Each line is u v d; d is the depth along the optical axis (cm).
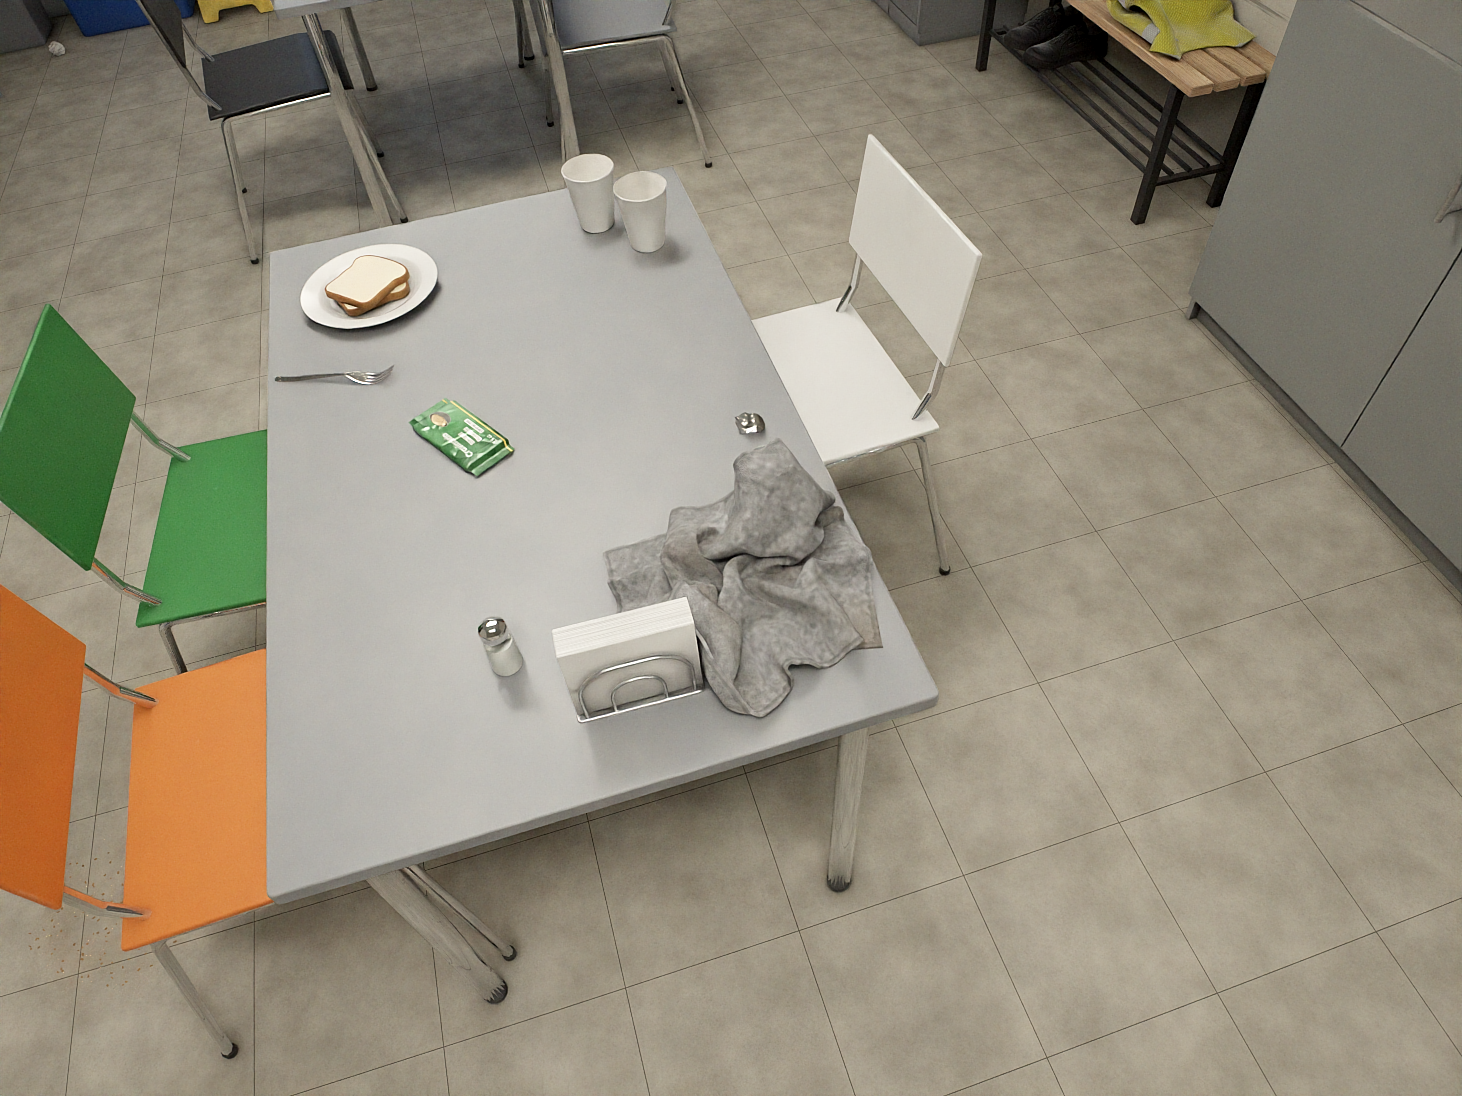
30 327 282.7
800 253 284.5
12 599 125.7
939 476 227.0
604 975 161.2
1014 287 269.6
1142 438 231.3
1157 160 269.2
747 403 140.3
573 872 172.5
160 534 168.5
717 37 376.4
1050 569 208.6
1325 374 213.7
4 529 232.1
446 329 154.7
